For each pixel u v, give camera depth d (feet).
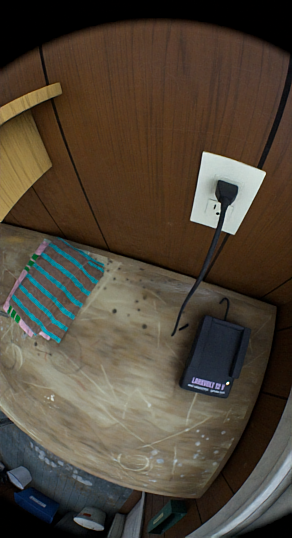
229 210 0.653
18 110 0.200
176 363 1.053
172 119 0.389
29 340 1.092
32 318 1.018
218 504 0.395
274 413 0.725
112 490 2.102
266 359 1.029
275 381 0.907
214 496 0.512
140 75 0.241
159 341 1.111
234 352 0.971
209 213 0.714
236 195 0.522
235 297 1.216
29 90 0.222
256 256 0.865
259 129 0.312
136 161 0.598
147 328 1.144
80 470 2.369
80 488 1.987
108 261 1.339
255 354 1.050
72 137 0.516
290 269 0.820
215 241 0.500
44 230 1.531
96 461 0.736
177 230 0.936
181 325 1.149
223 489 0.526
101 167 0.667
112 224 1.088
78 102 0.345
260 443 0.645
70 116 0.408
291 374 0.778
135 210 0.895
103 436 0.839
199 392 0.889
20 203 1.149
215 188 0.583
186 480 0.664
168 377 1.019
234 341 0.997
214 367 0.942
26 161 0.512
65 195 0.926
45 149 0.575
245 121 0.309
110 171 0.680
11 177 0.482
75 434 0.826
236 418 0.876
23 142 0.429
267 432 0.664
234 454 0.787
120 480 0.662
